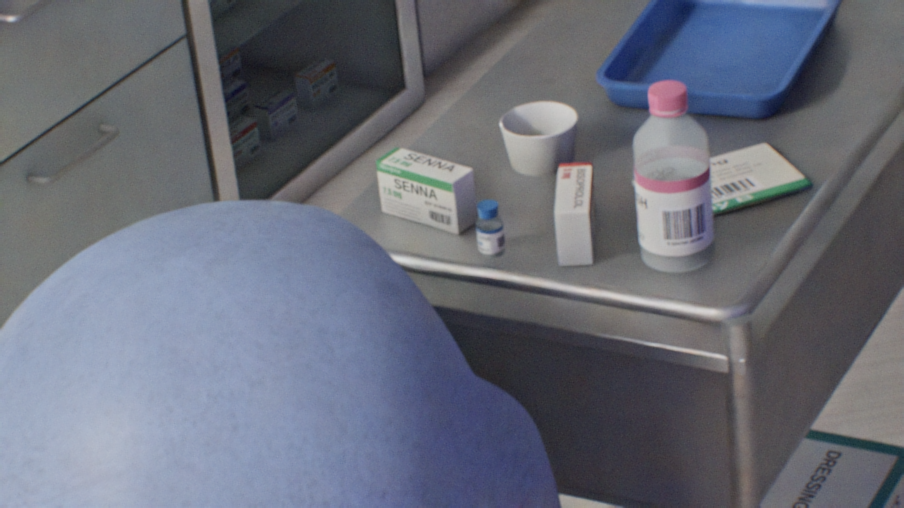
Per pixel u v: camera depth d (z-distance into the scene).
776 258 2.009
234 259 1.776
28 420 1.748
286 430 1.698
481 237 2.122
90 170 3.630
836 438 2.727
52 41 3.508
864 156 2.152
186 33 3.788
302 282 1.764
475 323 2.064
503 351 2.094
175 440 1.695
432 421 1.742
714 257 2.095
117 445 1.704
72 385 1.737
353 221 2.211
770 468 2.108
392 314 1.772
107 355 1.736
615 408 2.068
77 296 1.793
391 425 1.723
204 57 3.813
